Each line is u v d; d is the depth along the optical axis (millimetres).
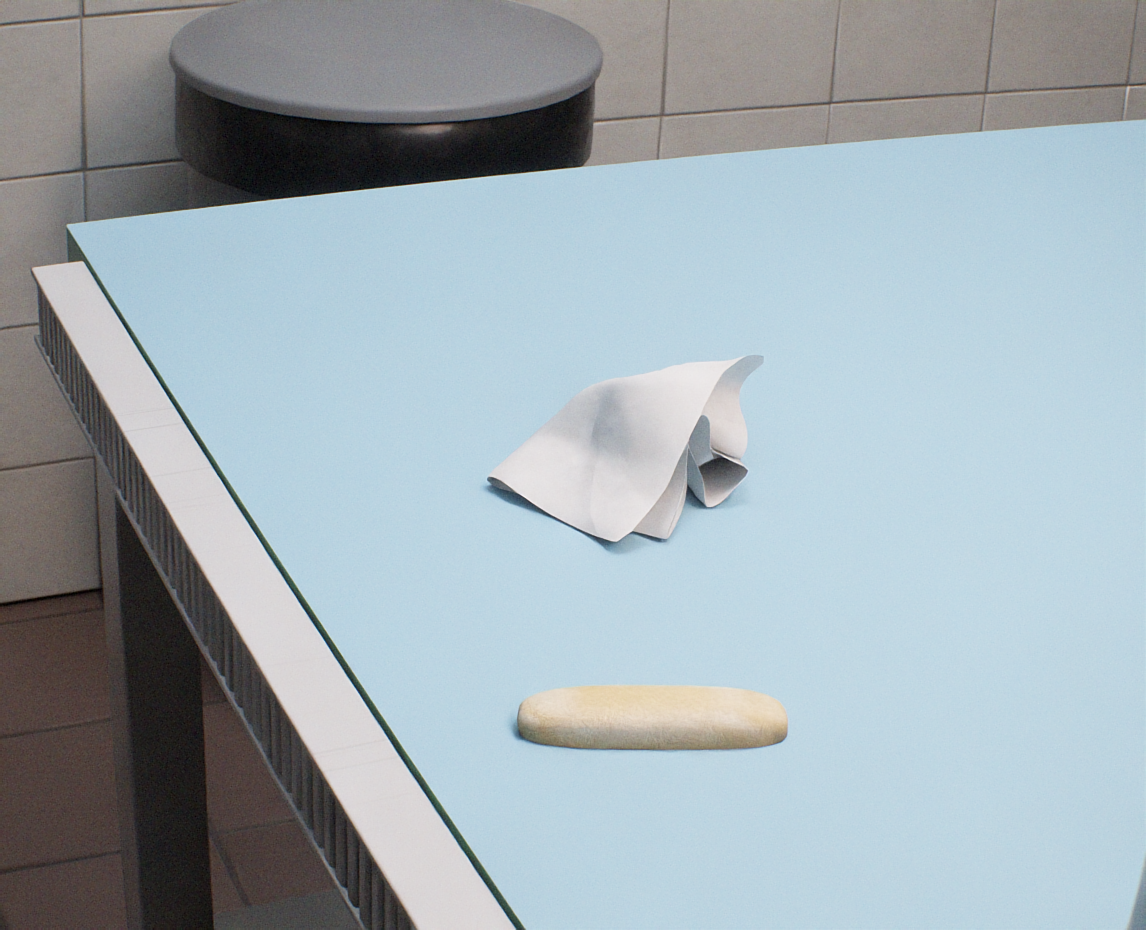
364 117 1744
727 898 731
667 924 717
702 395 949
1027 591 926
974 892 739
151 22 2048
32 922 1802
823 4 2337
